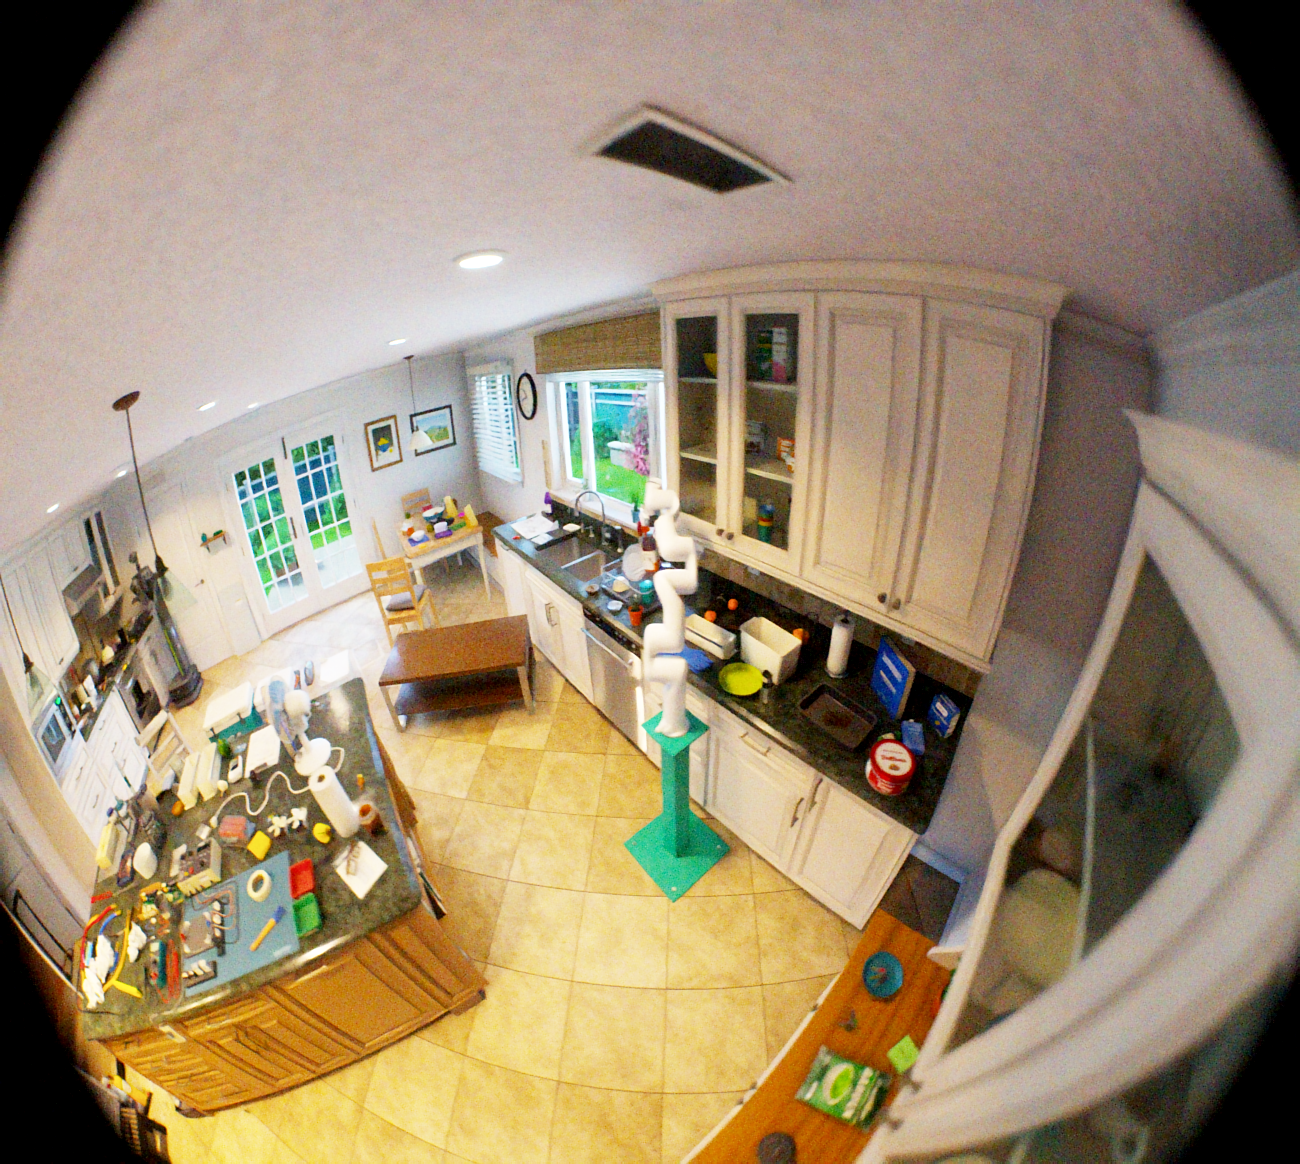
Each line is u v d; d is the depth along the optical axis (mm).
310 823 1132
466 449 5348
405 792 2182
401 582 4950
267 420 3268
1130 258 297
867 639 1871
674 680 1610
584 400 3209
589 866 2051
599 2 181
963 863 1648
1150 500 298
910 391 1137
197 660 3005
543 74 274
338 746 1488
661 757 1843
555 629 3137
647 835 2206
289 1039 642
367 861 1067
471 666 2793
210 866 741
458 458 5300
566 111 358
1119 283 410
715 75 298
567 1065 1172
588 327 2687
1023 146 238
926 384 1088
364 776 1378
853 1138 468
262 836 997
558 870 2021
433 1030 1186
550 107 342
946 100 235
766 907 1809
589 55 255
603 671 2699
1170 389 485
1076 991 139
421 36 161
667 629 1599
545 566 2956
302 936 754
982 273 795
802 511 1600
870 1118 492
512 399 4043
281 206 303
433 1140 739
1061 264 509
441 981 1181
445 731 2861
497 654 2912
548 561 3023
